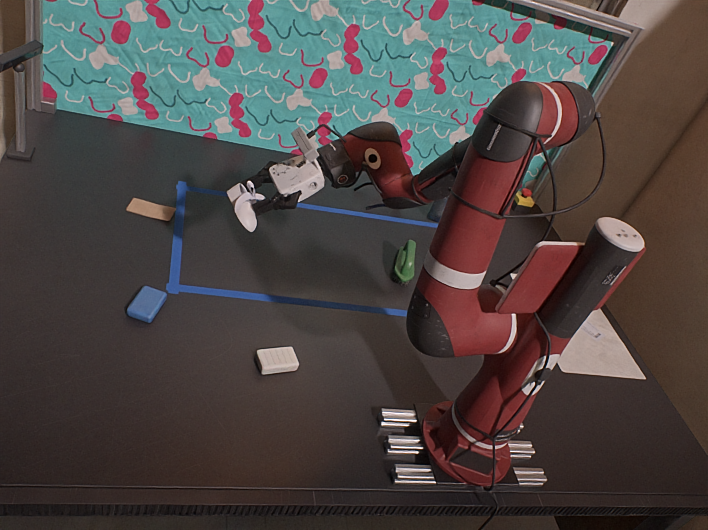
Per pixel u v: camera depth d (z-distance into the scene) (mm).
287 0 1819
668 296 2545
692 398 2379
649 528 1676
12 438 1077
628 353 1848
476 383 1224
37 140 1771
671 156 2620
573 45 2059
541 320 1079
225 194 1849
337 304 1617
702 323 2377
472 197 956
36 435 1095
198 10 1799
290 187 1269
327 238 1834
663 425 1641
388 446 1286
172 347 1340
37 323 1281
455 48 2001
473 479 1255
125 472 1092
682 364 2440
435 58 2014
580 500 1361
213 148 2033
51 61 1832
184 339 1368
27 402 1138
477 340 1093
